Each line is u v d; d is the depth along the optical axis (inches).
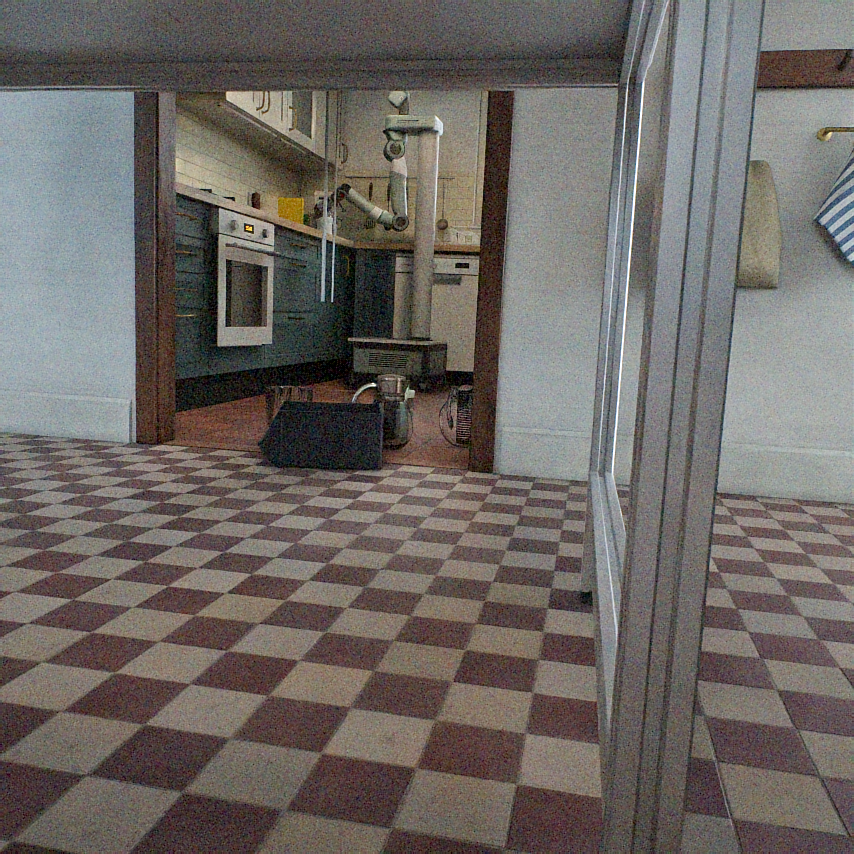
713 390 14.18
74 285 101.19
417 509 73.86
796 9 80.80
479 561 58.92
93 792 29.02
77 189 99.41
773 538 69.45
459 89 49.24
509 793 30.15
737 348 86.09
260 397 161.58
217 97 157.57
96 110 97.55
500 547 62.78
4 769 30.17
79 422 102.85
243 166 195.11
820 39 80.71
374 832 27.52
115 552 56.99
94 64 52.17
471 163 221.89
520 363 91.02
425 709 36.31
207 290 134.91
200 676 38.49
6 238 102.29
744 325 85.65
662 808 15.35
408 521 69.42
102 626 43.95
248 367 153.15
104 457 91.62
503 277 89.61
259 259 150.47
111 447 98.10
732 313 13.97
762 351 85.61
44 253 101.47
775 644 45.80
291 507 72.38
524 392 91.36
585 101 86.00
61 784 29.40
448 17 41.38
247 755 31.88
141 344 99.66
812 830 28.79
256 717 34.89
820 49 80.22
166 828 27.21
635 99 46.46
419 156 184.90
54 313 102.28
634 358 88.40
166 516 67.29
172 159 99.72
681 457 14.74
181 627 44.25
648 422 14.46
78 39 47.62
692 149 13.73
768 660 43.51
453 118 221.32
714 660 43.18
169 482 80.24
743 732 35.56
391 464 95.59
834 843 28.08
